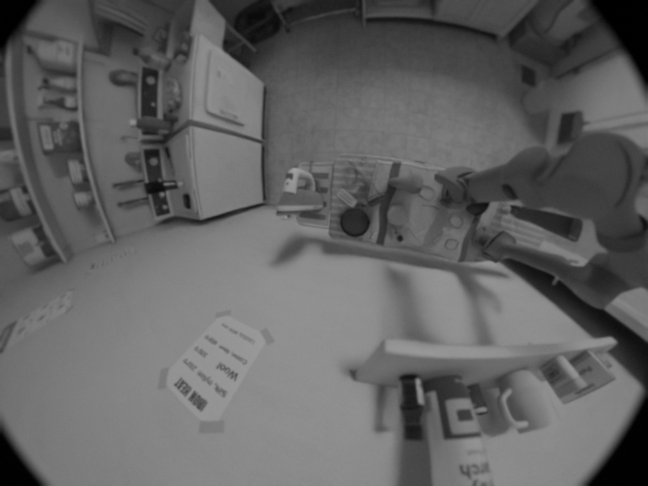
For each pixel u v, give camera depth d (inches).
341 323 11.95
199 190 31.06
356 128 40.69
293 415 5.10
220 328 10.07
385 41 22.02
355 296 15.29
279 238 29.82
